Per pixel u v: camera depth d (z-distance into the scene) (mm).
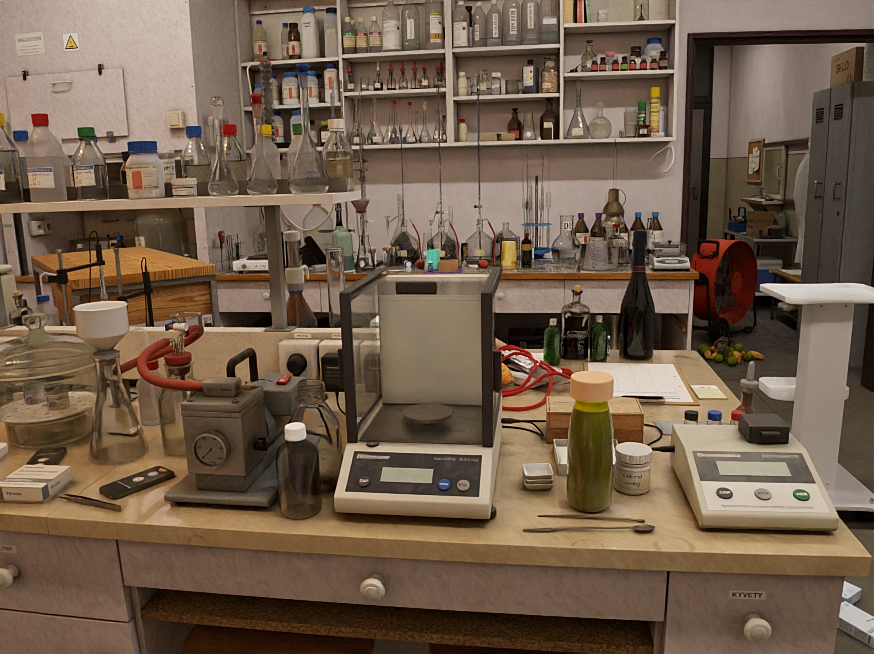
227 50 3794
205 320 1895
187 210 4272
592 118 3913
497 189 4069
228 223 3844
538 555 927
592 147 3946
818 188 4659
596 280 3368
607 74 3667
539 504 1040
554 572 951
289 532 975
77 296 2326
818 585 902
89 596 1072
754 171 7424
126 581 1056
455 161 4069
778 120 6687
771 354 4892
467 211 4121
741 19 3694
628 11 3764
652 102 3739
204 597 1119
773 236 6232
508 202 4076
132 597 1084
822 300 2388
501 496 1069
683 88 3811
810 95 5868
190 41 3389
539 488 1083
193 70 3418
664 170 3708
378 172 4146
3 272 1996
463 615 1062
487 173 4058
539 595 961
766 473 992
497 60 3918
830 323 2491
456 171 4081
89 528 1021
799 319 5015
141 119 3507
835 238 4388
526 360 1659
